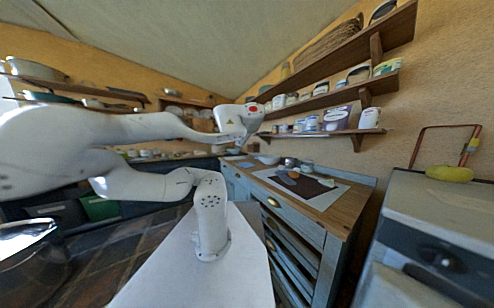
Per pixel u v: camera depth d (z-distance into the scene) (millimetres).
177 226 405
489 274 130
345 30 480
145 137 214
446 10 381
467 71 361
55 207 842
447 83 390
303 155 906
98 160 201
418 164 453
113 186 203
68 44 1010
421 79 432
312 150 836
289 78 722
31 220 633
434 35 403
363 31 411
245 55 977
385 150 526
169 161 1152
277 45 848
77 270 674
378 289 156
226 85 1523
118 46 1039
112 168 231
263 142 1370
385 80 397
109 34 920
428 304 131
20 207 772
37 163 127
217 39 854
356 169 624
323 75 685
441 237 150
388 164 522
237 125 251
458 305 136
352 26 475
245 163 1044
